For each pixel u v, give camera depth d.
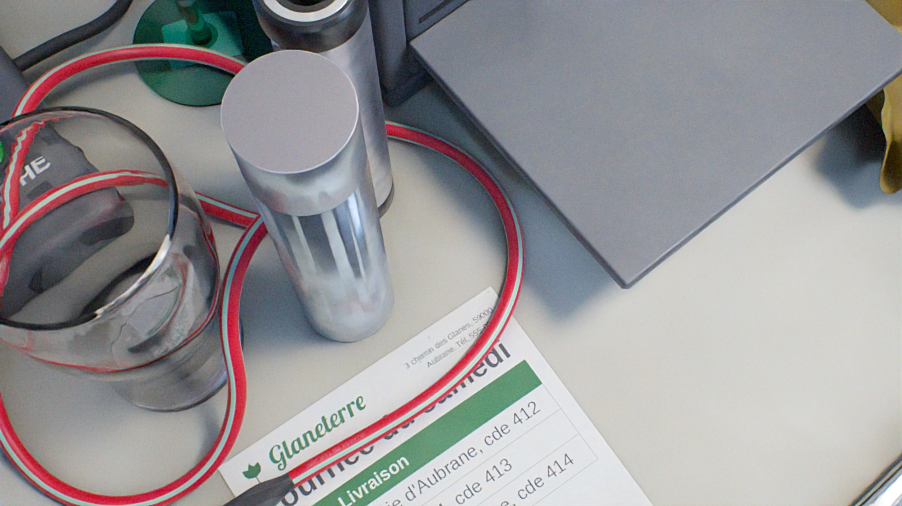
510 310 0.525
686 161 0.495
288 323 0.530
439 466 0.507
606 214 0.487
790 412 0.517
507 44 0.515
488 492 0.504
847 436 0.514
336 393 0.518
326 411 0.515
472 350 0.518
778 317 0.532
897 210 0.551
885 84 0.511
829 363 0.525
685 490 0.505
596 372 0.523
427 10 0.506
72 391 0.519
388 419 0.506
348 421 0.514
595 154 0.496
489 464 0.508
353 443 0.502
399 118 0.566
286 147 0.347
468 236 0.545
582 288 0.537
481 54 0.513
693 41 0.515
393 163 0.558
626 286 0.479
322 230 0.392
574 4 0.522
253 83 0.355
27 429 0.513
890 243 0.545
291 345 0.527
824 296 0.536
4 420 0.498
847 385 0.522
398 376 0.521
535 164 0.495
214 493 0.504
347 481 0.505
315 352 0.526
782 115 0.503
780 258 0.542
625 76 0.509
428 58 0.512
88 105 0.568
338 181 0.363
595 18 0.519
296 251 0.413
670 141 0.499
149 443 0.511
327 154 0.347
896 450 0.512
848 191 0.554
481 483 0.505
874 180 0.556
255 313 0.532
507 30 0.517
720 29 0.518
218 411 0.516
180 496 0.495
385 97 0.557
